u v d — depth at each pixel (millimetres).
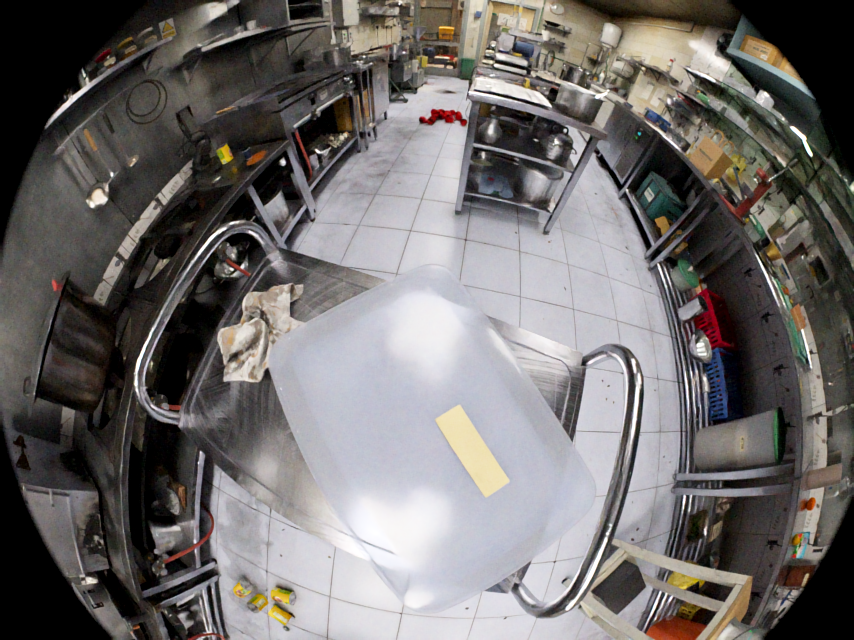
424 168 1698
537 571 749
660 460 956
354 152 1787
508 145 1074
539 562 769
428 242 1379
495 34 1909
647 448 987
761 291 725
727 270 1059
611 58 1823
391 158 1746
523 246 1426
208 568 504
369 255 1318
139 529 275
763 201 544
